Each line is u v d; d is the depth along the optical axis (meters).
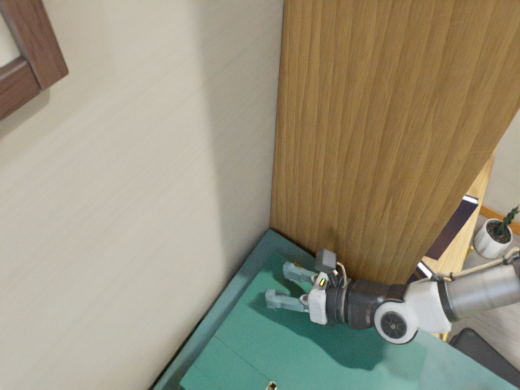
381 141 0.487
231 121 0.466
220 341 0.570
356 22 0.409
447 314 0.455
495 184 1.913
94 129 0.285
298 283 0.661
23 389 0.334
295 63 0.496
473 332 1.421
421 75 0.400
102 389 0.471
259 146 0.578
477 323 1.693
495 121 0.379
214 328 0.642
